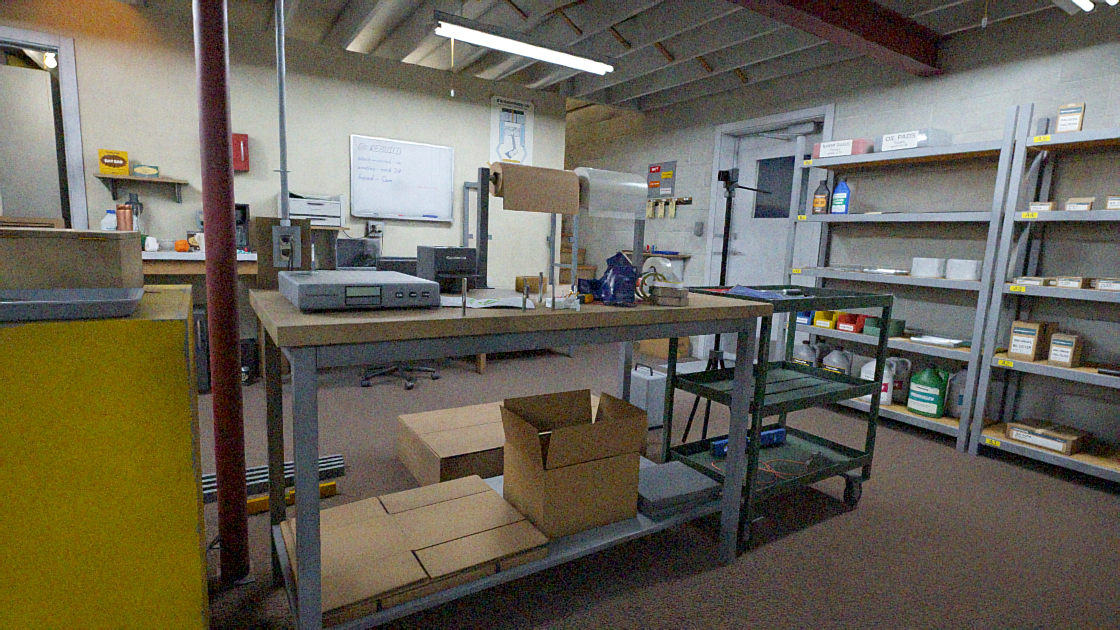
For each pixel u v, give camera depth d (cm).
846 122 388.5
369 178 420.2
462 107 452.5
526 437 158.0
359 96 409.4
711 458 222.7
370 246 416.3
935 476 263.8
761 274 476.8
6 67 479.6
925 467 274.4
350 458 256.5
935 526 215.3
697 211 508.1
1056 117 290.3
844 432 322.1
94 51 327.6
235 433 158.5
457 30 301.2
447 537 148.7
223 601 155.5
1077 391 291.2
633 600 163.3
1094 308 284.2
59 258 100.3
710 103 490.0
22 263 97.8
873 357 379.6
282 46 146.9
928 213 306.6
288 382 378.1
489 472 224.7
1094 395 285.6
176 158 356.0
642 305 152.6
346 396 351.8
